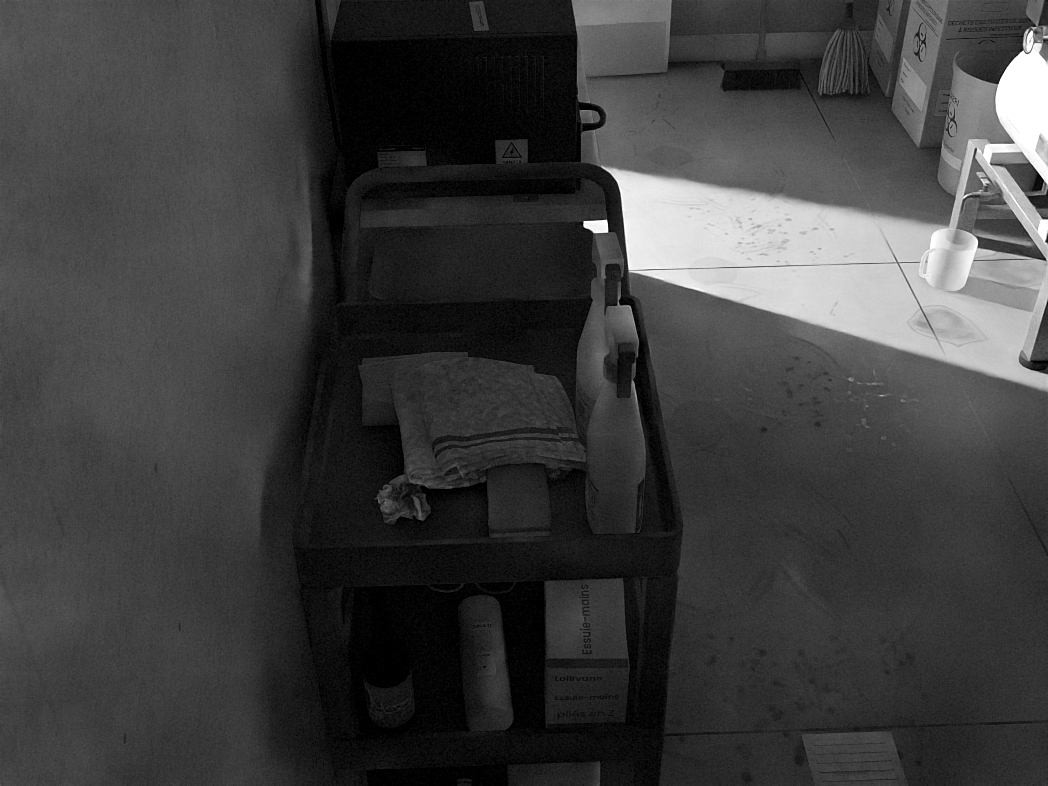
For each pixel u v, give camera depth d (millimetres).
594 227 3597
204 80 1134
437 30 1806
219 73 1197
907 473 2728
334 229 1930
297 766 1511
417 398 1501
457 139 1880
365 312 1666
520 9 1868
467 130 1872
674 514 1328
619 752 1530
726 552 2542
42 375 713
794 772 2121
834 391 2965
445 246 1853
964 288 3315
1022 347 3097
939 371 3023
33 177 709
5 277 664
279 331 1478
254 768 1261
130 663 862
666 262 3439
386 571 1319
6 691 649
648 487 1440
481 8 1872
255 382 1326
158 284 961
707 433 2846
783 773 2120
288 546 1495
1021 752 2147
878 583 2468
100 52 836
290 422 1535
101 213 828
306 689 1594
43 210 723
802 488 2693
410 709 1543
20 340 682
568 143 1890
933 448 2794
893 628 2374
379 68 1806
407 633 1700
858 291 3310
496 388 1509
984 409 2903
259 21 1411
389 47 1787
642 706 1479
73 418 762
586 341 1423
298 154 1661
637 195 3746
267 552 1364
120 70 880
